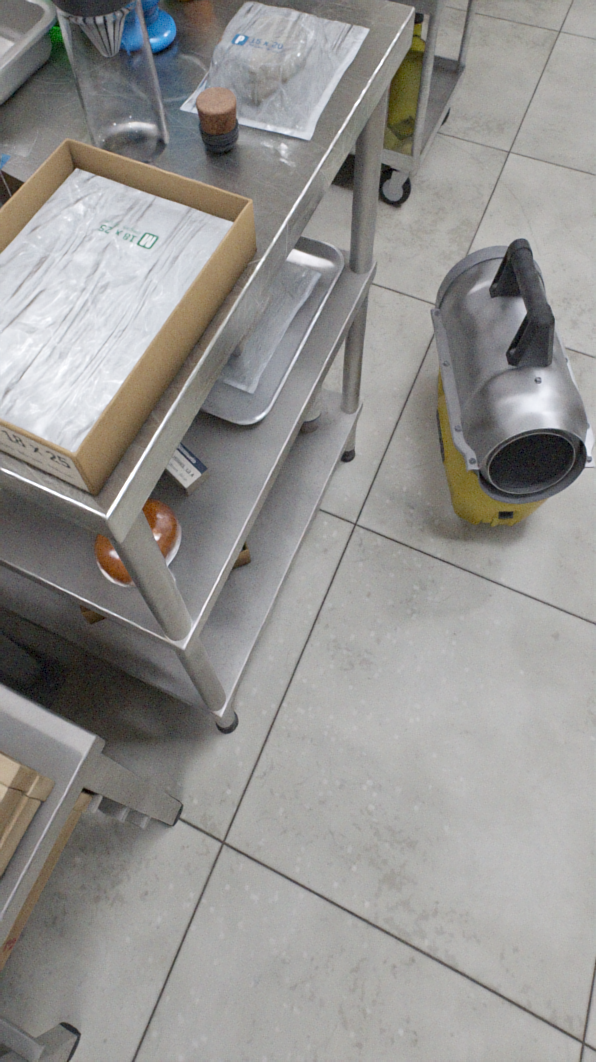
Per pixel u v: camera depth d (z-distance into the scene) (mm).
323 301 988
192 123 668
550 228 1830
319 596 1361
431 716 1249
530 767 1205
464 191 1905
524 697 1261
